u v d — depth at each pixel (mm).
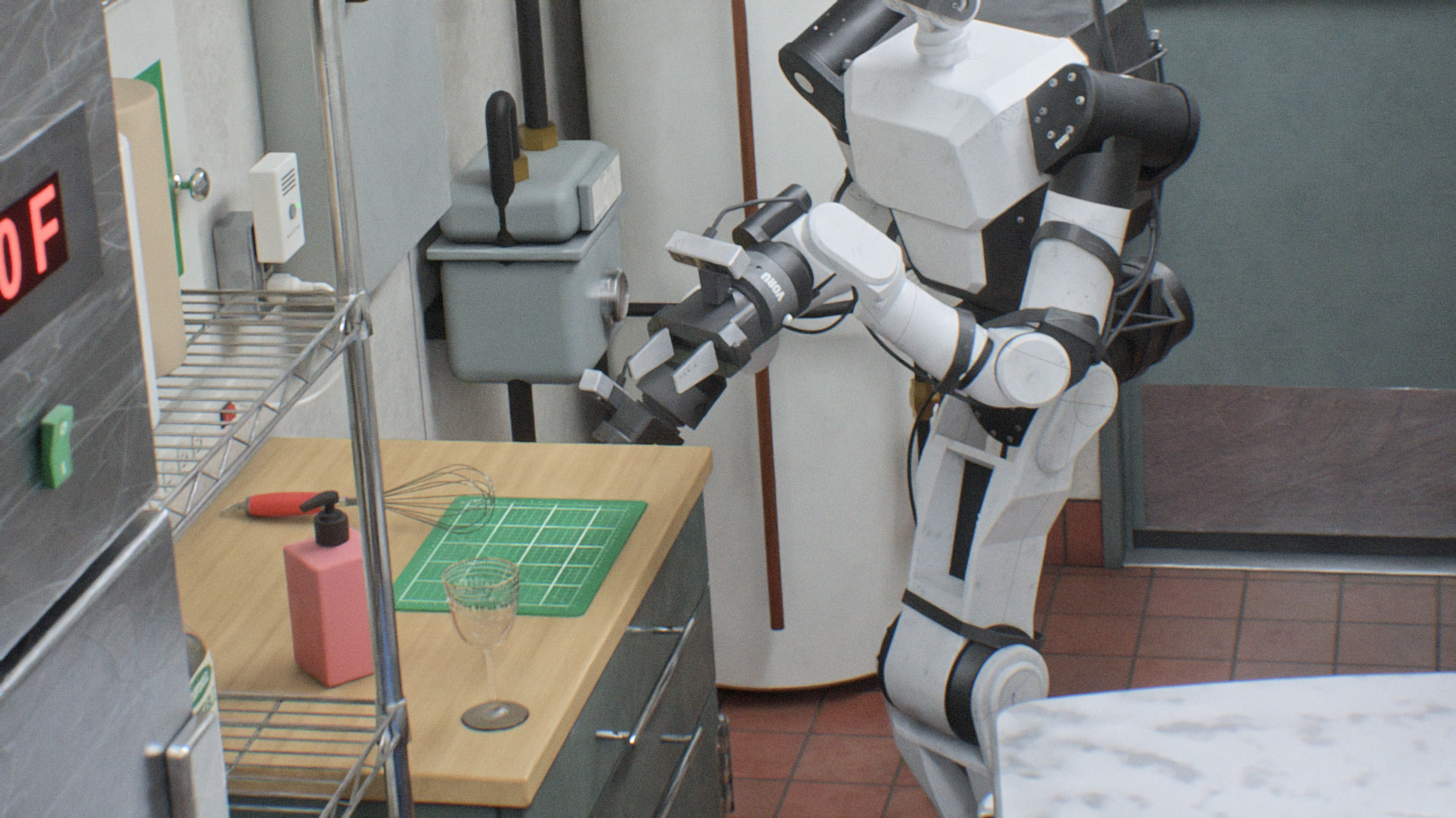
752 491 5090
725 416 5065
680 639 3541
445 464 3822
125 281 1490
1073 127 3515
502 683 3255
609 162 4545
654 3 4919
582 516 3638
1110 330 3806
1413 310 5446
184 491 3686
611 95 5037
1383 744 2848
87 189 1444
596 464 3789
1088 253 3534
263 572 3560
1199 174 5466
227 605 3483
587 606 3410
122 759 1476
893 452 5146
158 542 1517
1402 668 5176
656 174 5003
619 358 5189
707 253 3410
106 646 1459
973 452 3846
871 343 5073
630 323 5131
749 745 5083
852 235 3509
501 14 4904
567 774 3241
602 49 5032
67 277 1423
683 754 3568
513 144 4449
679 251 3431
